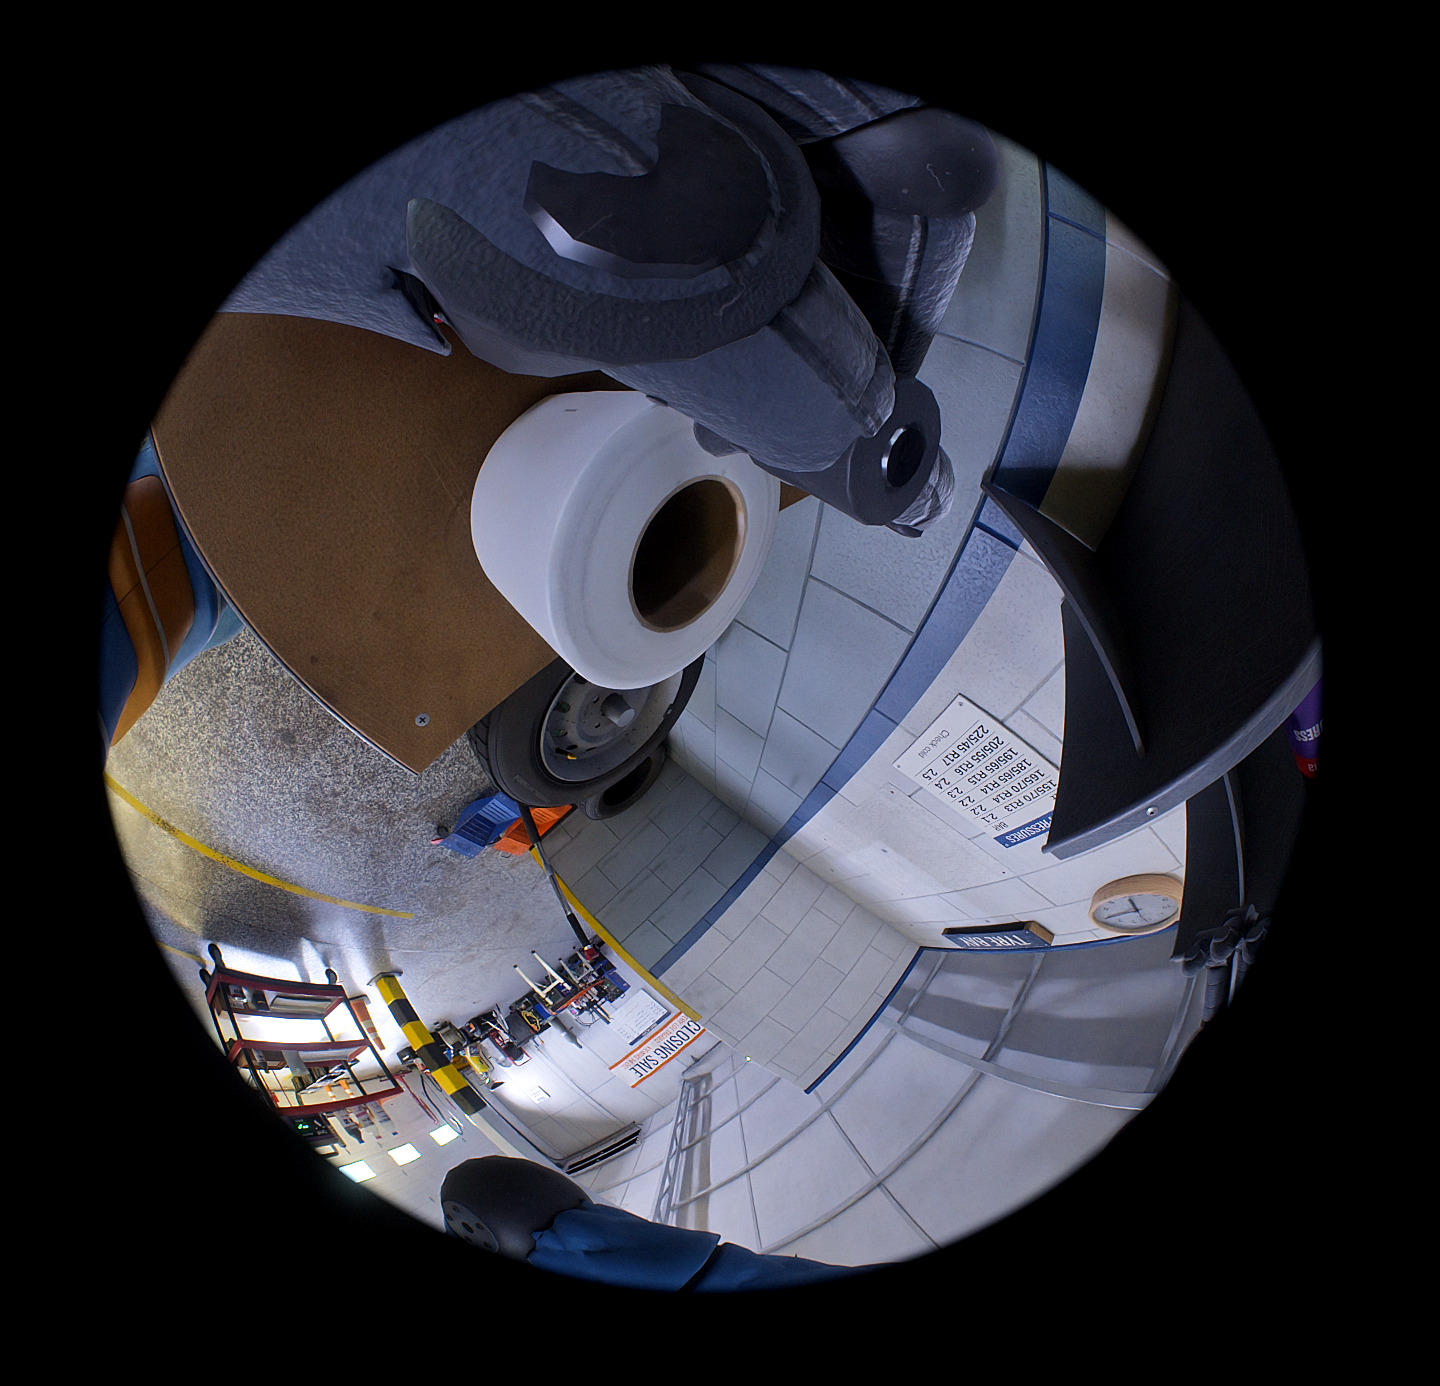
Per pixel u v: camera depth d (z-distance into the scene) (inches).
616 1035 173.81
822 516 19.75
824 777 39.89
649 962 58.06
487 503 5.21
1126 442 4.68
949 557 15.44
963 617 16.83
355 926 34.80
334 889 29.78
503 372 4.45
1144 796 2.86
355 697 5.40
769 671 34.48
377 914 40.04
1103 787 4.42
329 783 27.34
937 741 23.42
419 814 43.87
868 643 23.53
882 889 49.46
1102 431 5.41
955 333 7.51
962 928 37.85
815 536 21.23
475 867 62.53
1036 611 13.00
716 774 69.45
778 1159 40.15
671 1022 183.32
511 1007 150.88
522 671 9.61
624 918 63.97
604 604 5.33
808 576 23.88
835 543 20.40
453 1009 86.67
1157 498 3.69
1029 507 10.17
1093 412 5.24
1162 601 3.68
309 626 3.84
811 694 32.00
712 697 47.57
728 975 56.38
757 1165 40.18
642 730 31.59
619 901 66.31
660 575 8.46
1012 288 3.93
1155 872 8.87
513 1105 107.29
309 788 24.37
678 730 68.07
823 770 39.06
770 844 74.36
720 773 67.14
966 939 35.97
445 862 53.55
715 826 77.30
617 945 59.94
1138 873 10.60
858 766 33.55
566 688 21.86
